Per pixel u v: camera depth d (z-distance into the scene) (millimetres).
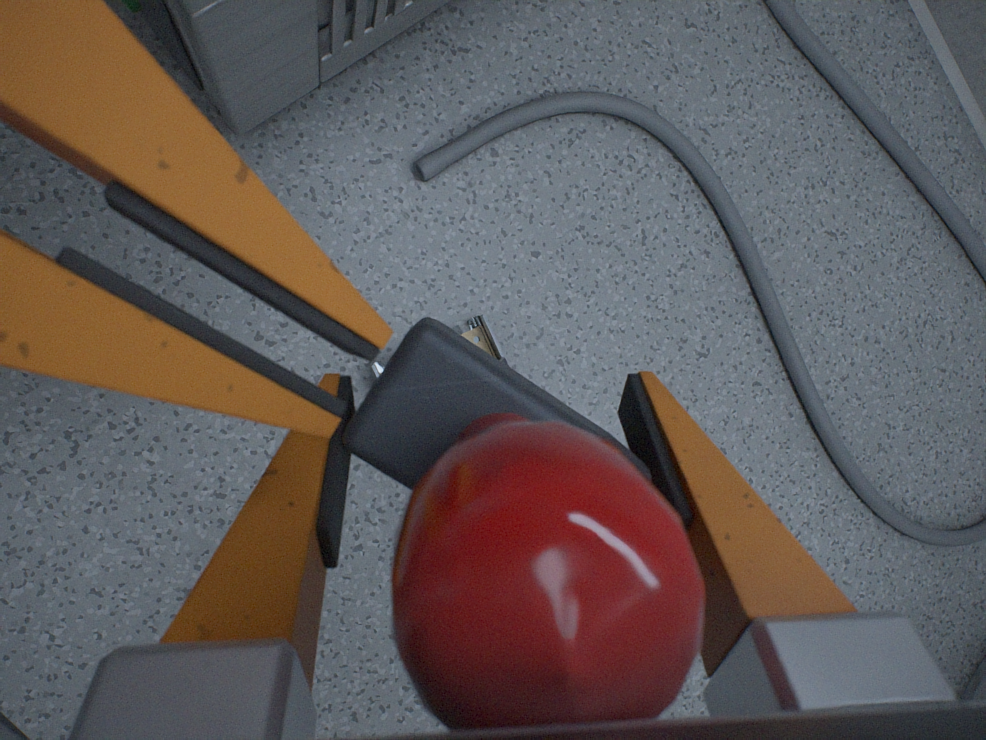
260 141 278
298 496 85
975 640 398
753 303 348
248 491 281
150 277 268
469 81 302
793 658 68
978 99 378
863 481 360
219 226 61
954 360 387
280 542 79
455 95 301
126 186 58
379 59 291
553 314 317
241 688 62
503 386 92
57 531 261
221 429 277
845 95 354
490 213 307
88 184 261
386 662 299
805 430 359
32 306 54
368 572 296
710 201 339
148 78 56
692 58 334
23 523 258
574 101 307
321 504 86
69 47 52
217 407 64
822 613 75
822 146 357
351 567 294
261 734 59
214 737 59
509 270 310
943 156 381
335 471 91
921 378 381
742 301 346
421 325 91
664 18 329
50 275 54
